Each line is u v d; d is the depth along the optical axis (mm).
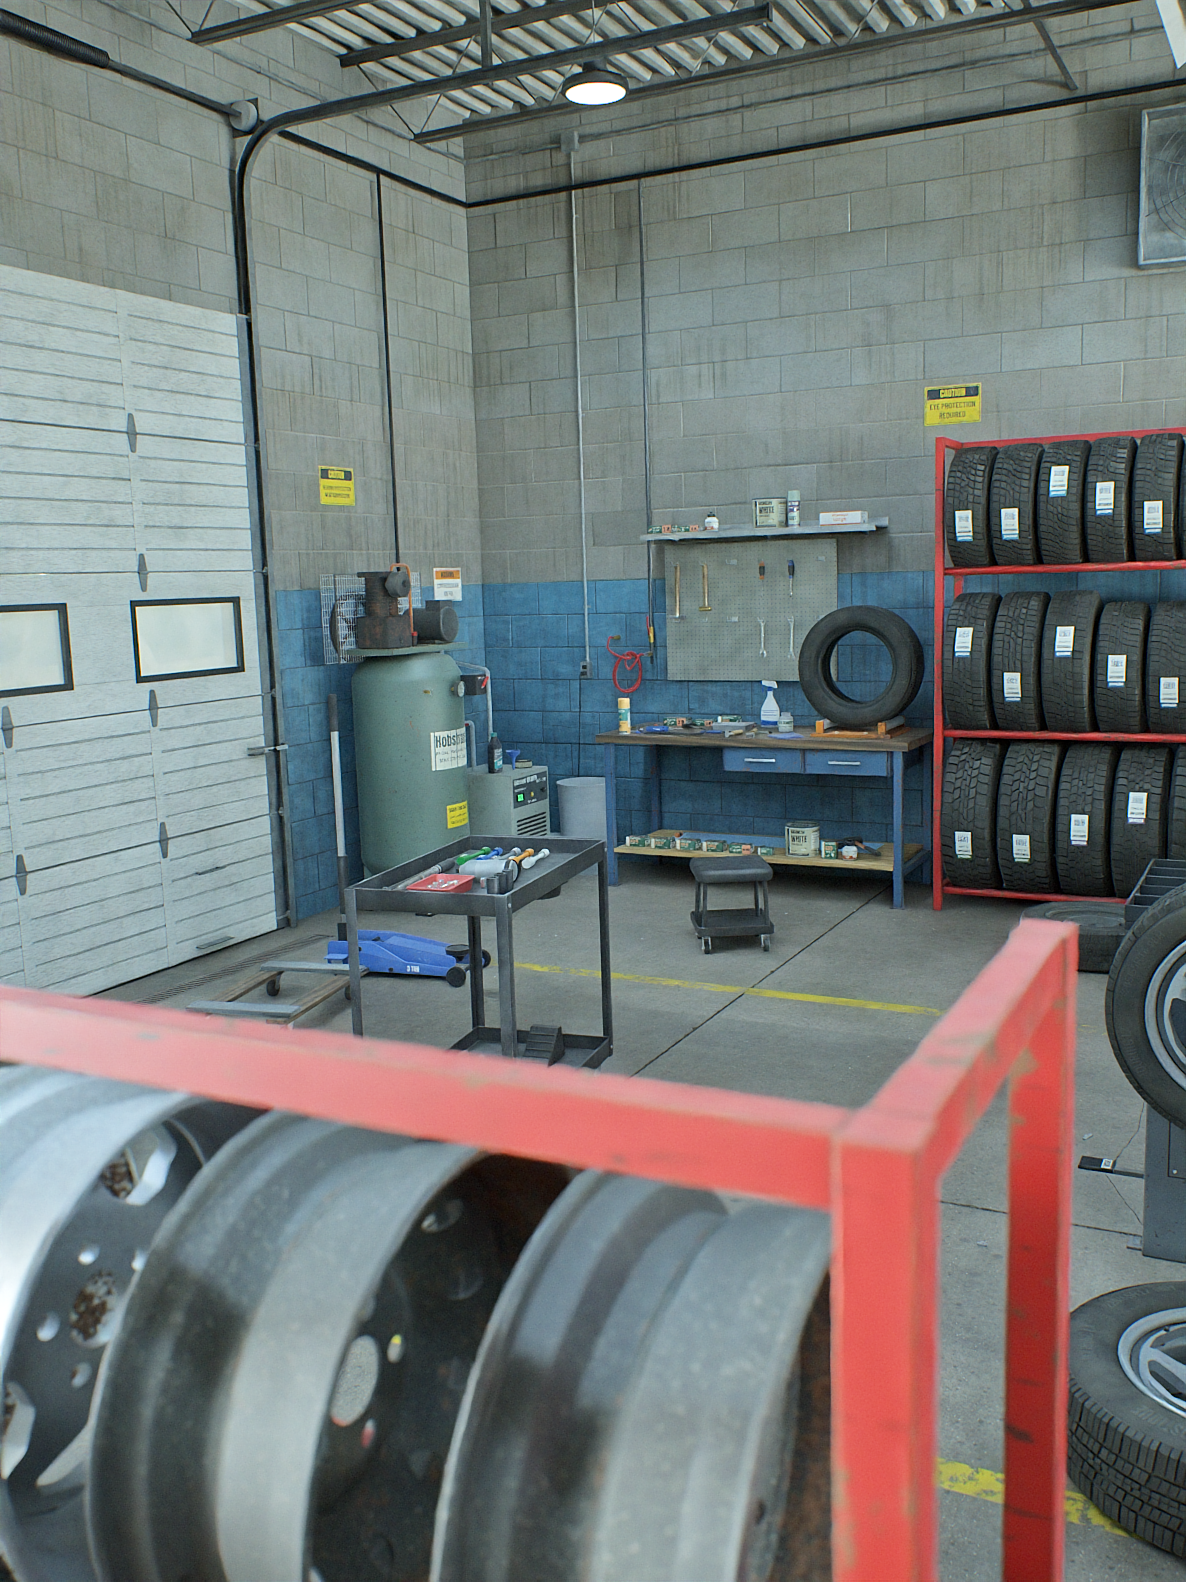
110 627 6246
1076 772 6882
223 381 6811
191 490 6651
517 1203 1231
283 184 7215
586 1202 963
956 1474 2773
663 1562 793
